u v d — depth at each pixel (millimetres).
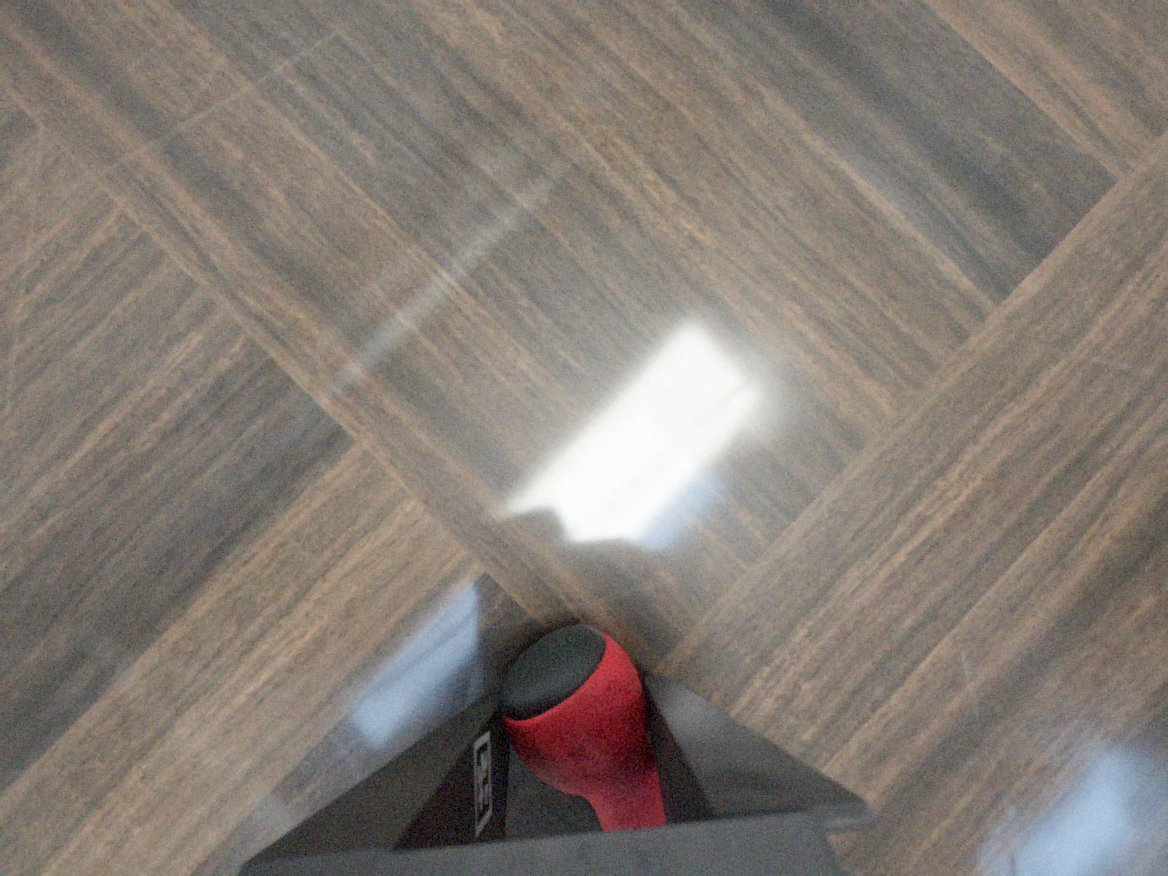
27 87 174
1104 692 166
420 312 171
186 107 174
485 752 120
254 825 164
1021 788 165
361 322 171
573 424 170
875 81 175
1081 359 171
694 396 170
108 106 174
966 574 168
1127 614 167
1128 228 173
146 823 164
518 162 173
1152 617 167
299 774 164
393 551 168
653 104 174
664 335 171
